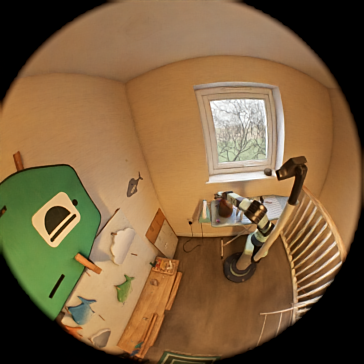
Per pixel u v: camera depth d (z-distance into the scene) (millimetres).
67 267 186
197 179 1195
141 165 1163
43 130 240
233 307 504
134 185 1020
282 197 850
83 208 362
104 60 341
